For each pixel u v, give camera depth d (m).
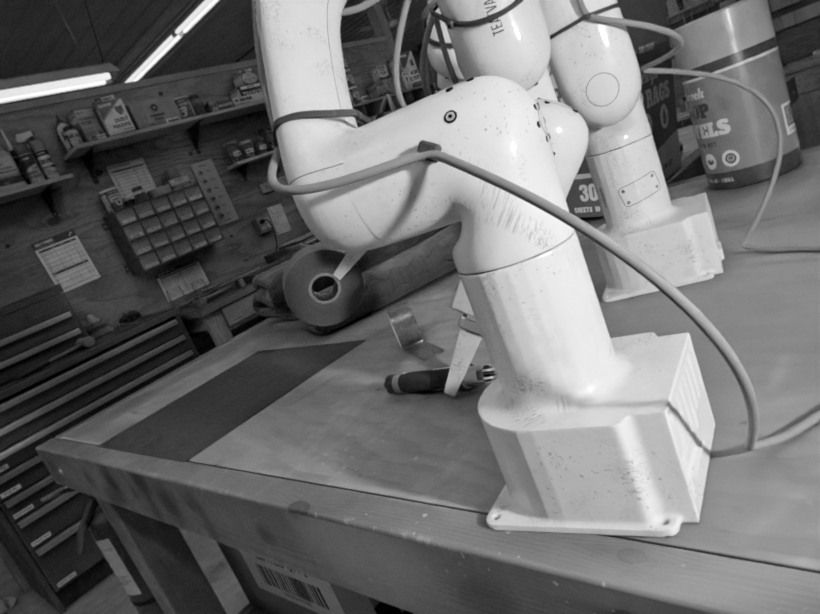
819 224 0.725
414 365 0.807
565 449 0.362
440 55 0.716
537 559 0.373
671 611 0.313
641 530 0.356
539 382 0.379
